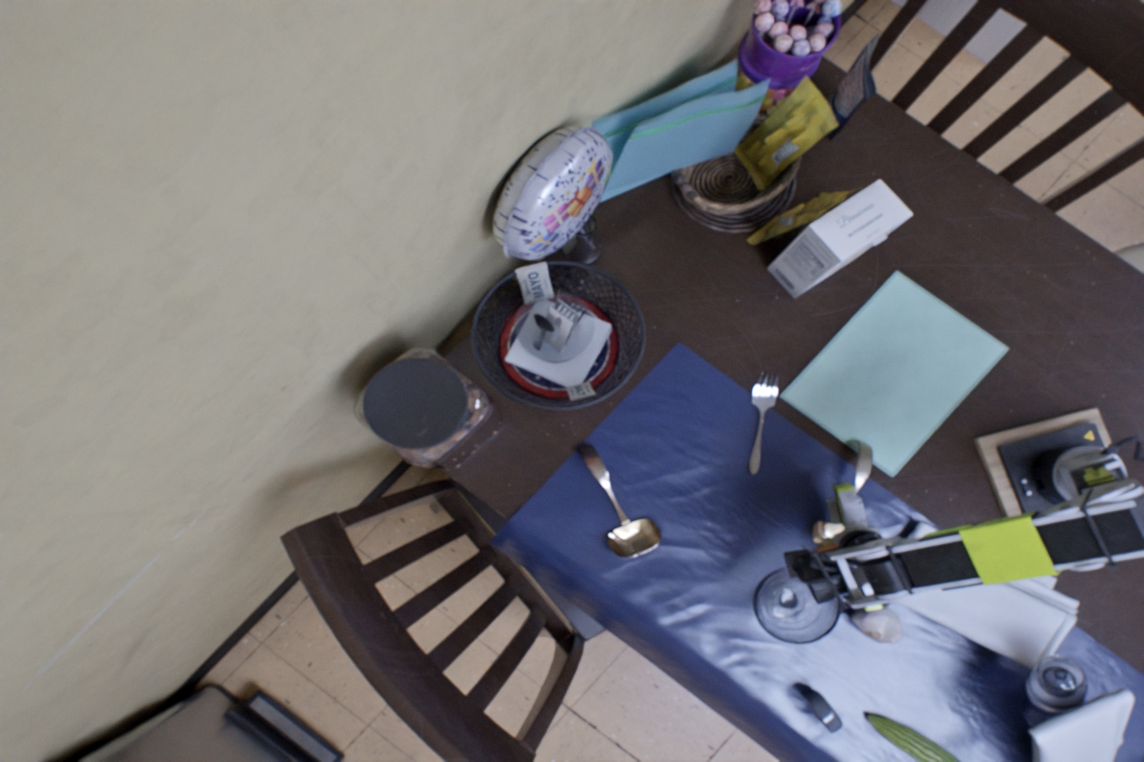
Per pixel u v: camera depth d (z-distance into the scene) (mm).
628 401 1372
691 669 1335
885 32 1438
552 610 1645
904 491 1359
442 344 1449
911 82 1509
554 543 1340
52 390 608
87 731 1538
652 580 1335
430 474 2111
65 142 442
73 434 679
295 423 1126
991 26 2134
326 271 831
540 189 1007
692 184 1406
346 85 610
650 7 995
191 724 1801
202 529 1156
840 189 1420
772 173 1371
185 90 483
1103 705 1149
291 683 2047
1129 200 2212
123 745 1585
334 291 886
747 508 1353
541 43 826
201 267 642
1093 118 1360
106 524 875
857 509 1233
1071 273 1405
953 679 1323
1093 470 1123
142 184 515
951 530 1027
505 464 1359
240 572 1546
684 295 1395
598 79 1043
